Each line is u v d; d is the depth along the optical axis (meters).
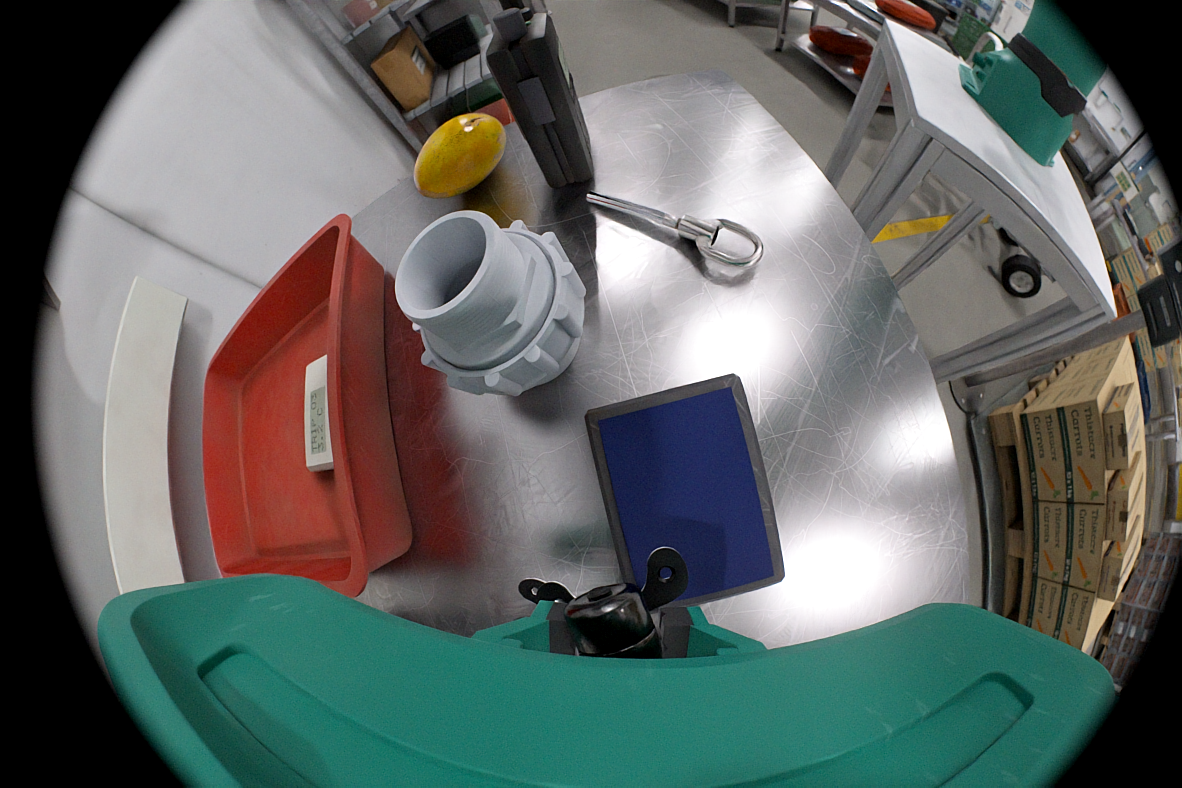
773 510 0.145
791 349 0.166
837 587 0.139
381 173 0.725
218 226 0.224
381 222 0.238
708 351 0.173
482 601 0.167
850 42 0.988
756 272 0.176
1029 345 0.244
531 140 0.159
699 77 0.215
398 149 0.826
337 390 0.139
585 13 1.784
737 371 0.168
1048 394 0.579
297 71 0.295
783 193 0.182
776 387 0.164
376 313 0.200
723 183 0.189
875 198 0.268
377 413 0.179
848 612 0.135
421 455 0.189
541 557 0.167
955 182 0.176
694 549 0.144
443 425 0.189
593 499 0.169
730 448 0.150
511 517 0.173
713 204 0.187
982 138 0.130
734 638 0.074
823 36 1.019
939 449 0.140
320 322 0.226
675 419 0.156
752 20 1.486
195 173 0.142
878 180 0.245
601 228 0.195
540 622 0.084
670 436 0.155
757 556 0.139
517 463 0.178
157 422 0.116
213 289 0.231
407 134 0.814
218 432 0.204
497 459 0.180
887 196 0.259
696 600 0.141
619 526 0.153
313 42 0.300
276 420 0.220
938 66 0.152
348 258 0.171
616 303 0.185
